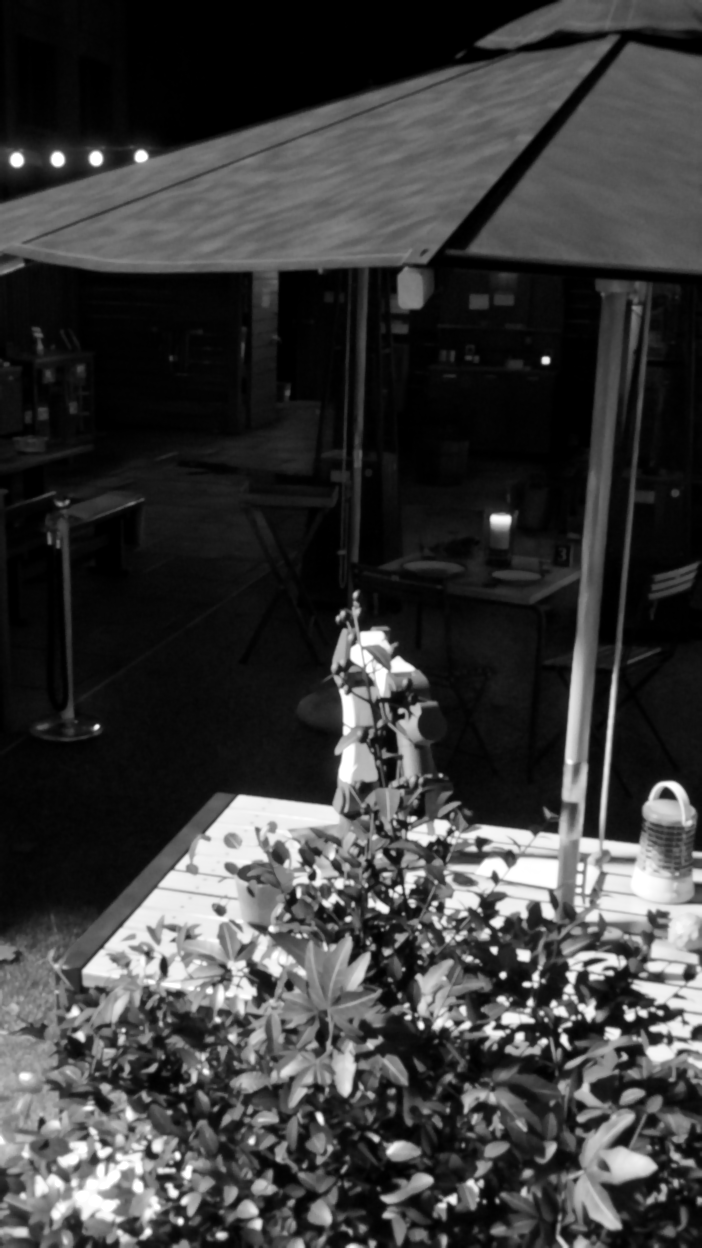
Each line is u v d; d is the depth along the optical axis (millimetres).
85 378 14772
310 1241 1090
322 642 7172
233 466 13258
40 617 7559
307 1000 1262
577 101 1485
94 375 15855
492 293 14423
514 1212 1202
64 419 14170
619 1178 1061
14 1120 1242
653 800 2699
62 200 2289
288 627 7510
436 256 949
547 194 1156
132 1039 1373
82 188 2345
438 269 955
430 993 1252
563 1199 1106
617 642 2367
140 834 4792
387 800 1319
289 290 19175
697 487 10022
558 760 5618
